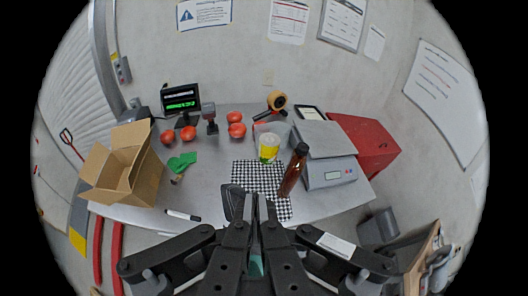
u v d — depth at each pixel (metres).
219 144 0.581
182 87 0.519
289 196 0.443
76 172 0.810
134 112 0.489
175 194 0.410
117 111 0.546
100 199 0.169
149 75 0.534
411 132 0.647
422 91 0.419
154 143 0.560
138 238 0.850
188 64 0.571
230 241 0.054
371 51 0.534
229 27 0.458
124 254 0.654
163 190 0.412
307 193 0.455
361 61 0.616
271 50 0.592
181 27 0.387
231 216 0.144
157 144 0.557
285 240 0.055
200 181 0.456
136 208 0.341
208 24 0.419
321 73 0.717
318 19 0.429
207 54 0.555
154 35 0.360
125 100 0.581
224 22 0.429
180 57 0.524
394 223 0.679
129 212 0.321
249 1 0.349
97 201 0.153
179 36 0.425
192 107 0.593
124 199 0.294
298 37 0.531
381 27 0.346
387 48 0.469
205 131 0.633
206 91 0.732
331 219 1.214
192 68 0.597
